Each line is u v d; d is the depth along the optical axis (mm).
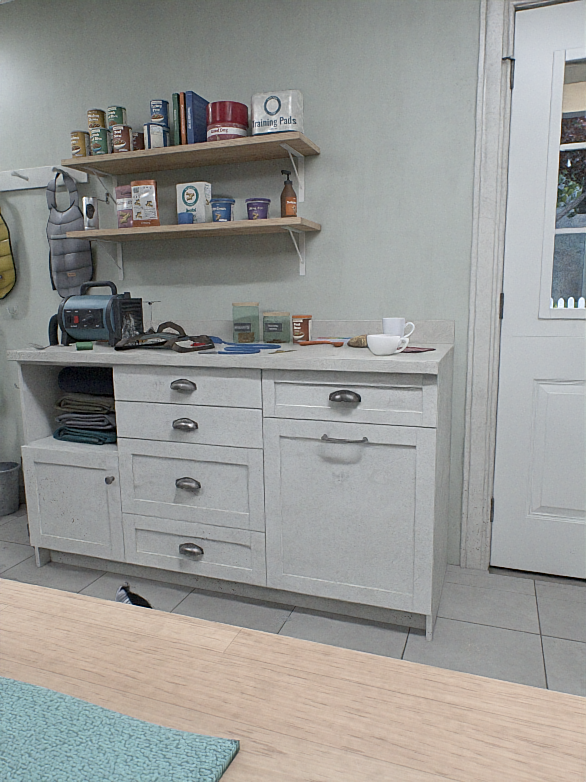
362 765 226
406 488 1709
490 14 1912
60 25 2498
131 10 2372
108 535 2137
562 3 1876
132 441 2020
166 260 2505
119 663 292
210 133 2134
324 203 2224
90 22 2445
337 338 2182
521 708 256
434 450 1653
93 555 2169
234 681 277
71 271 2596
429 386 1629
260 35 2204
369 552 1784
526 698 263
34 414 2243
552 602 1991
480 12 1919
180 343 2336
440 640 1782
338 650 300
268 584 1921
